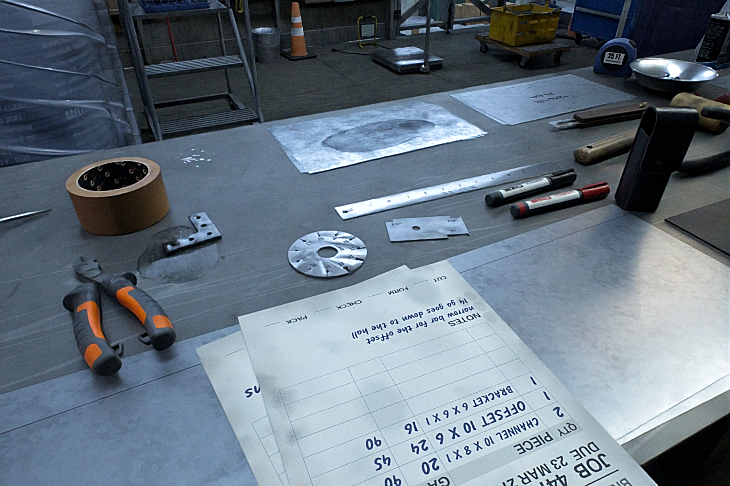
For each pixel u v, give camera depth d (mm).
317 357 406
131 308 433
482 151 738
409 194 630
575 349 414
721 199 619
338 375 391
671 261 513
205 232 553
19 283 489
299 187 648
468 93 951
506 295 470
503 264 510
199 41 4493
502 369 395
